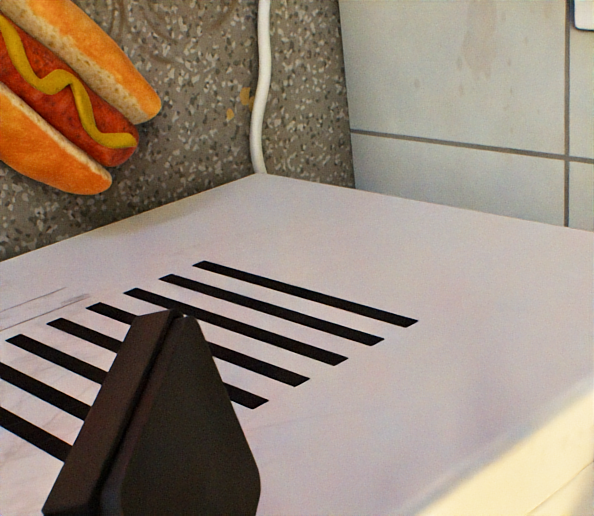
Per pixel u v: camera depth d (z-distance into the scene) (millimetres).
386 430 263
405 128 534
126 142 405
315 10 525
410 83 520
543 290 335
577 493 283
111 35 446
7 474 262
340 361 301
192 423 124
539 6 451
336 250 390
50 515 100
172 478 115
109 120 402
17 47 366
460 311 326
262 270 378
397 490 237
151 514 108
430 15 495
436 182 533
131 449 107
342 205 441
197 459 123
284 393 287
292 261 384
